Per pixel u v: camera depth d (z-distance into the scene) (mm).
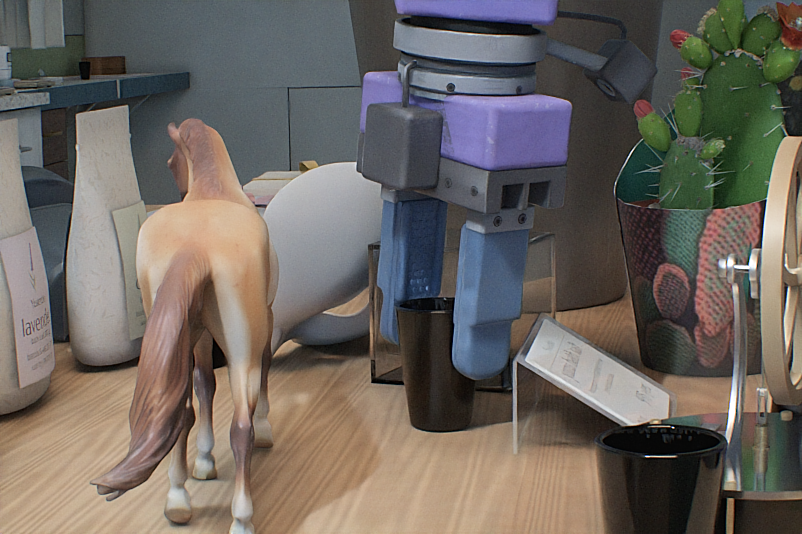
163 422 565
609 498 515
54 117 4663
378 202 909
